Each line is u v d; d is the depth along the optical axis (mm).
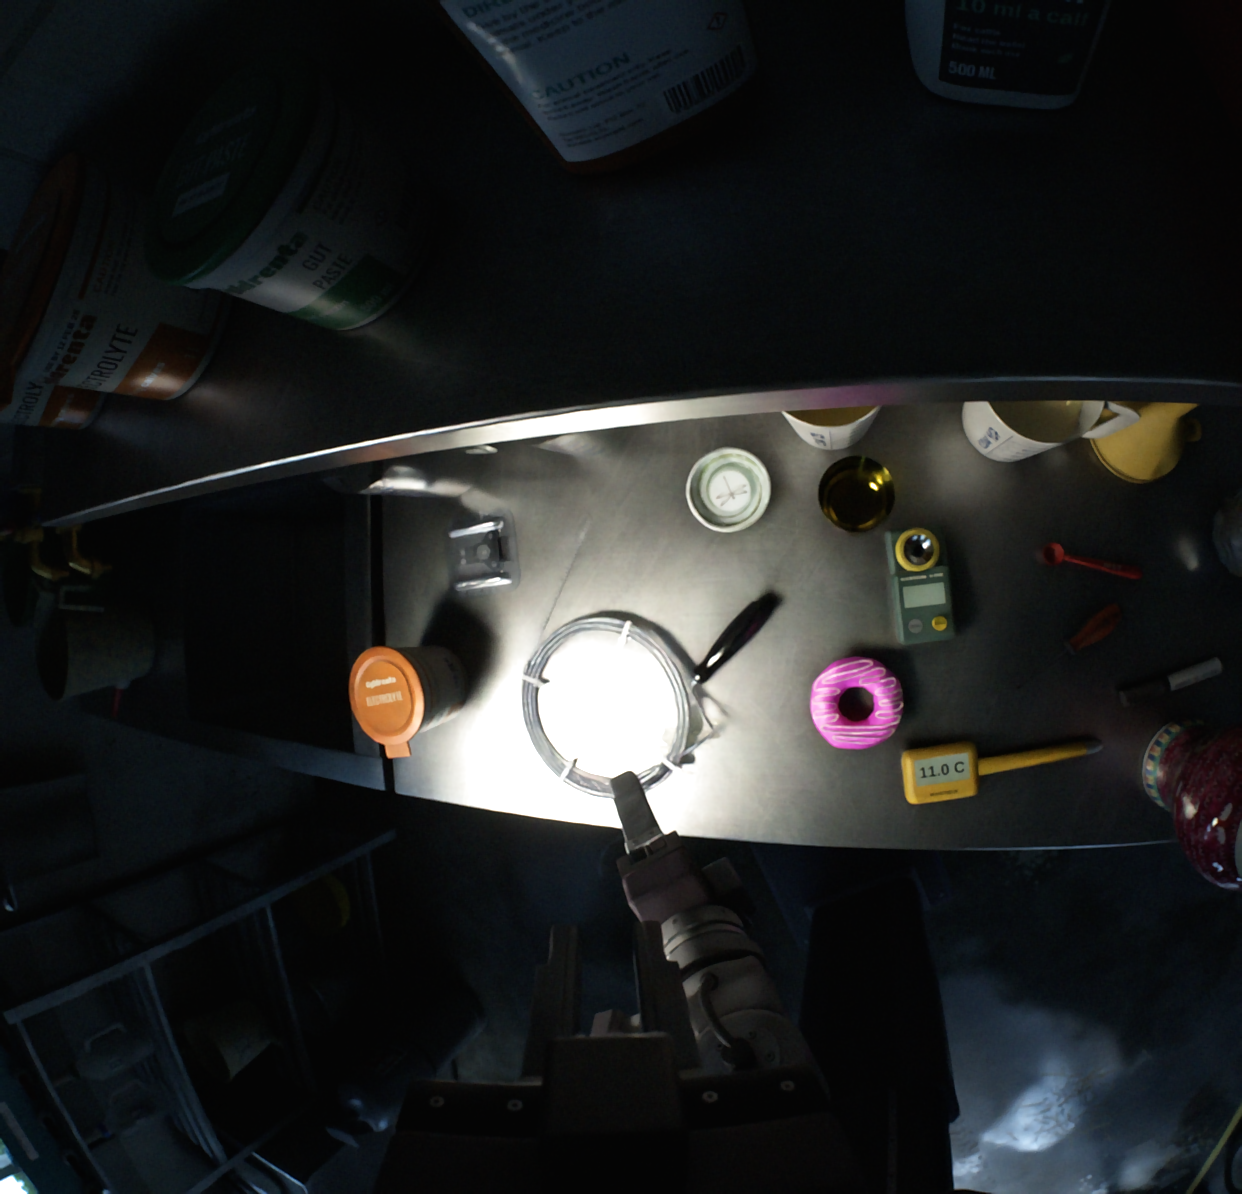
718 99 179
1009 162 161
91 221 190
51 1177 616
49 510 380
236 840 1768
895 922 1055
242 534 1204
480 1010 1901
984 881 1385
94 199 187
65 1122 701
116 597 1062
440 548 832
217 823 1708
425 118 240
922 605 602
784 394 197
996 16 117
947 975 1411
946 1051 693
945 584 594
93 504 345
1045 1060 1294
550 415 221
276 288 198
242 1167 1229
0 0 96
